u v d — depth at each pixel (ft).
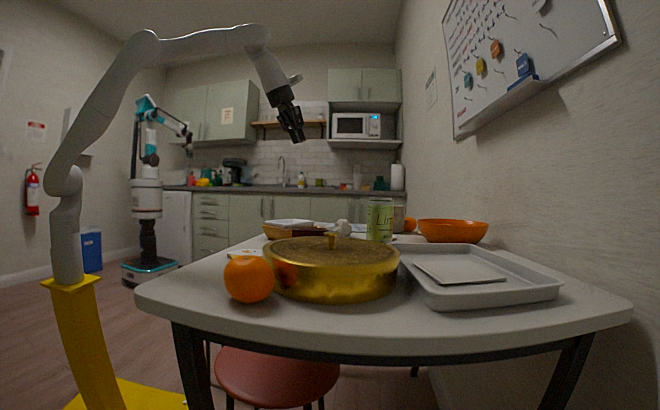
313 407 2.741
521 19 1.292
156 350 3.539
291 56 9.351
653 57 0.412
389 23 7.428
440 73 3.636
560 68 1.024
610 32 0.568
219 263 1.363
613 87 0.669
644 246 0.542
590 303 0.629
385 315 0.807
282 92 2.152
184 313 0.777
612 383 0.532
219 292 0.954
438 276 1.128
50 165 1.440
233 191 7.834
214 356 3.705
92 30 5.897
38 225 5.062
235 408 2.598
